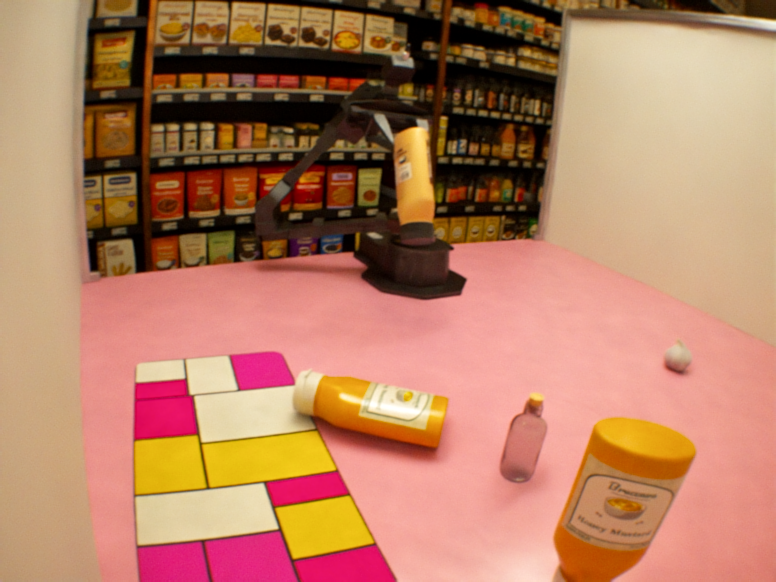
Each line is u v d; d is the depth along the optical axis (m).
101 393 0.612
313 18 2.027
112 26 1.617
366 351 0.795
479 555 0.438
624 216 1.263
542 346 0.857
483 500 0.509
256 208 1.002
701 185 1.047
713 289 1.058
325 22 2.059
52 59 0.435
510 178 3.003
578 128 1.346
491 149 2.771
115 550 0.389
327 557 0.422
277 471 0.524
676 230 1.129
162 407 0.602
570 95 1.346
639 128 1.171
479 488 0.527
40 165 0.392
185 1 1.740
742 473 0.541
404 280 1.041
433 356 0.797
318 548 0.431
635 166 1.205
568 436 0.621
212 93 1.933
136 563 0.382
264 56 1.985
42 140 0.401
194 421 0.585
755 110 0.880
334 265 1.150
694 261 1.096
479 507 0.499
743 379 0.783
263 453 0.548
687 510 0.487
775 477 0.527
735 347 0.911
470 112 2.568
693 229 1.086
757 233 0.936
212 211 2.160
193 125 1.974
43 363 0.334
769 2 3.086
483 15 2.408
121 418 0.572
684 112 1.046
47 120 0.433
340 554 0.427
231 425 0.588
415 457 0.570
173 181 2.043
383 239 1.172
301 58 2.165
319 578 0.399
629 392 0.730
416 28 2.668
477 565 0.426
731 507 0.484
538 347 0.853
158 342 0.757
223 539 0.426
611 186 1.284
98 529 0.407
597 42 1.221
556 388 0.731
